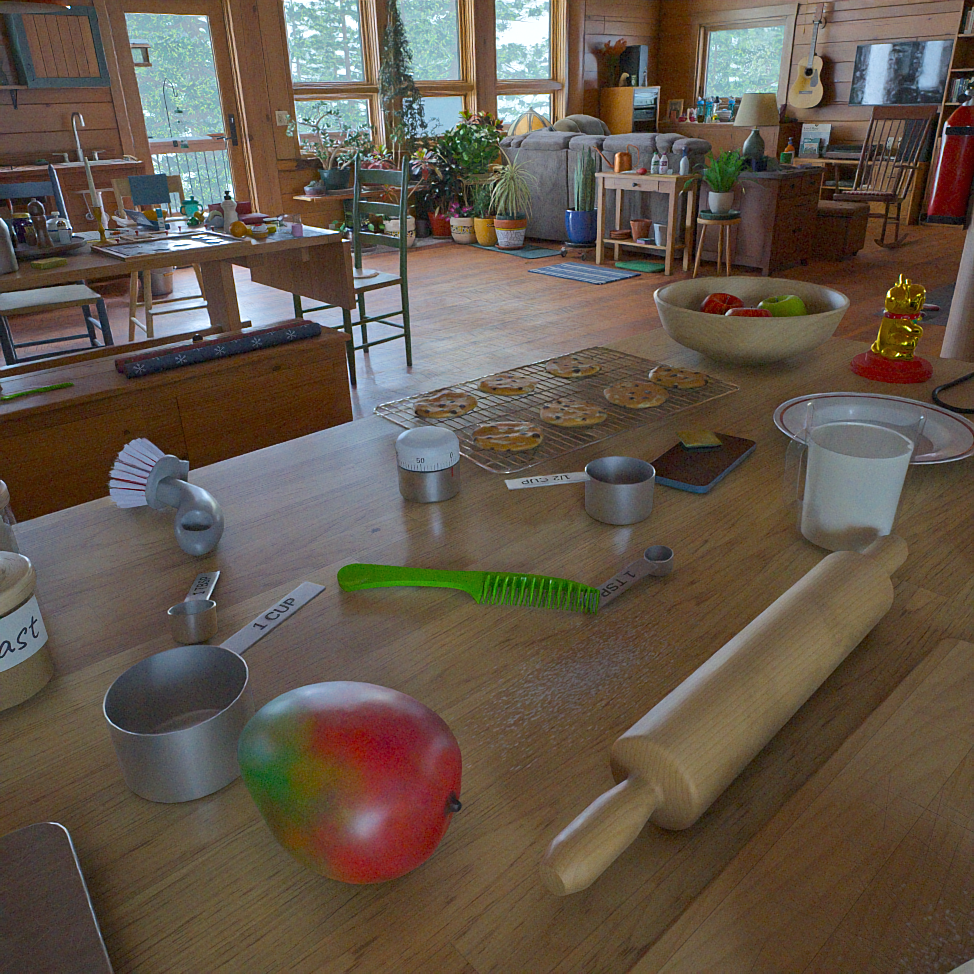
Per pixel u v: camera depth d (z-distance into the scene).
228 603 0.646
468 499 0.801
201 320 5.321
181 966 0.375
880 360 1.097
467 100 8.496
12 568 0.531
